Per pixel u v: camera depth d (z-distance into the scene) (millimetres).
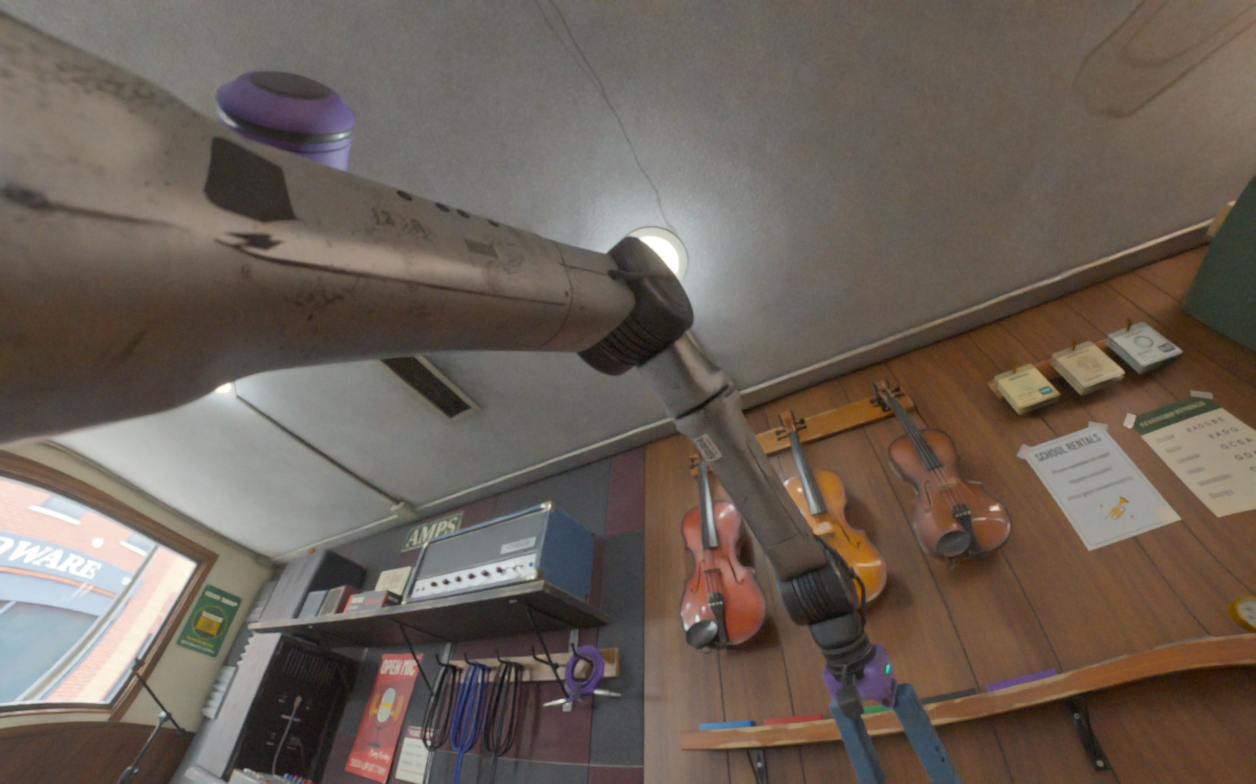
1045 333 954
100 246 70
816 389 1245
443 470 1622
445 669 1149
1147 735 444
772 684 790
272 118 275
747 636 807
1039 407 825
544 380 1261
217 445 1543
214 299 101
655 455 1412
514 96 719
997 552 729
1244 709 415
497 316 226
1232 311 651
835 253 949
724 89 711
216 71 612
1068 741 490
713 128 763
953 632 687
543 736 939
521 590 914
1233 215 594
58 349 69
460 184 839
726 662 864
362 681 1377
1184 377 691
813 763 662
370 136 754
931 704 552
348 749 1184
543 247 275
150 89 87
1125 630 532
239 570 2326
